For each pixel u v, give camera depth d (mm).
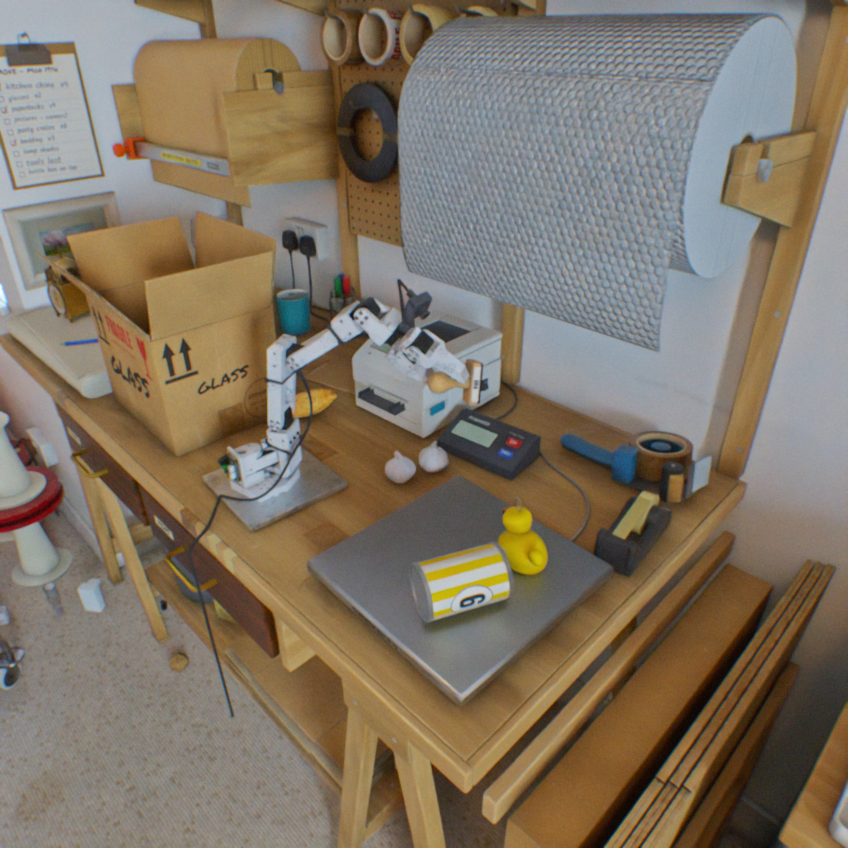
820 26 810
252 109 1334
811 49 827
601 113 713
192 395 1145
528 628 789
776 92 751
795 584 990
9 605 2020
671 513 1029
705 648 952
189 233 1950
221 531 996
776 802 1334
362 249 1637
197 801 1498
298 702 1399
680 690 891
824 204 884
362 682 766
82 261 1238
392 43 1203
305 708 1386
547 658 791
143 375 1144
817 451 1016
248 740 1634
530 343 1358
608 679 861
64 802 1490
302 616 851
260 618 954
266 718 1688
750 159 706
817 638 1132
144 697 1739
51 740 1626
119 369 1252
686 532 989
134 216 1816
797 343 978
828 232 893
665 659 936
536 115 768
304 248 1713
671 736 883
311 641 836
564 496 1068
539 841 722
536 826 737
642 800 710
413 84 895
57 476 2071
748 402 1037
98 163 1686
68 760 1581
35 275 1674
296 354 929
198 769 1566
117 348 1210
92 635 1921
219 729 1660
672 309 1104
